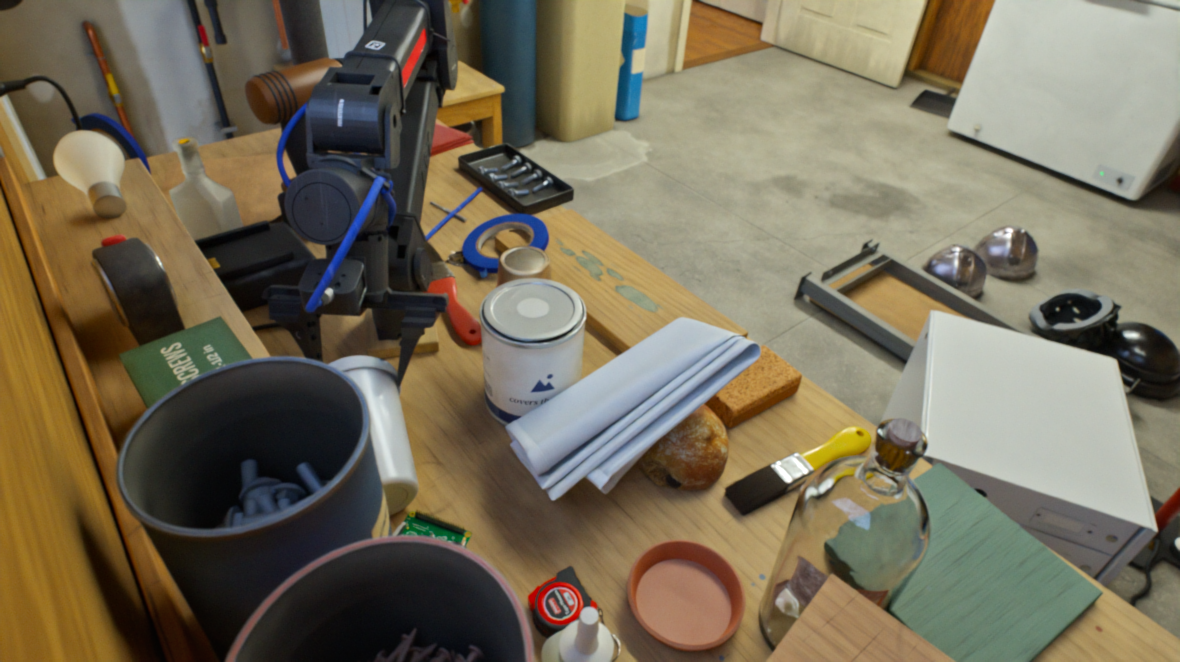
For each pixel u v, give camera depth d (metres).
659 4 3.849
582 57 3.146
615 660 0.567
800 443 0.758
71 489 0.304
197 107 2.662
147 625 0.336
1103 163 3.161
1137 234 2.975
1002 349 1.675
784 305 2.455
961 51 4.133
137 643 0.291
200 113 2.679
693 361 0.665
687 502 0.691
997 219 3.011
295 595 0.255
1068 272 2.717
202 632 0.367
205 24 2.537
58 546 0.234
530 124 3.258
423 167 0.807
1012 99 3.356
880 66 4.169
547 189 1.155
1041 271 2.712
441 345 0.850
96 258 0.506
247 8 2.596
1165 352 2.146
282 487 0.353
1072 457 1.420
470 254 0.979
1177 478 1.936
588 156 3.268
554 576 0.622
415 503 0.673
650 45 3.964
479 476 0.702
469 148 1.263
